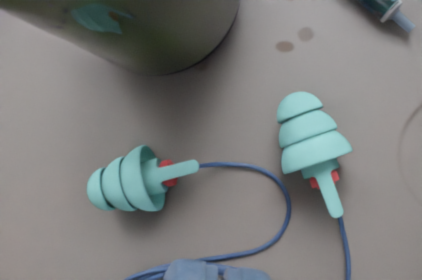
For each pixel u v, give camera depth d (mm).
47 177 246
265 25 229
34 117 249
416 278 212
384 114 217
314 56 224
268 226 225
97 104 243
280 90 226
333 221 219
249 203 227
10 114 252
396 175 215
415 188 213
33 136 249
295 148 198
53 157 246
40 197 247
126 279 226
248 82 229
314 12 224
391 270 214
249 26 230
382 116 217
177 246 232
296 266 222
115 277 238
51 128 247
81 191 243
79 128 244
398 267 213
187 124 234
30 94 250
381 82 218
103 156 241
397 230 214
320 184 199
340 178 219
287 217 221
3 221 250
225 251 228
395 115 216
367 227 216
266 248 224
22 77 251
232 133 229
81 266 241
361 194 217
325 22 223
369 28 220
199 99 233
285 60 226
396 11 209
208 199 230
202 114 233
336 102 221
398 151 215
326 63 223
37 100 249
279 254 223
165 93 236
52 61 248
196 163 209
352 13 221
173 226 233
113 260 238
